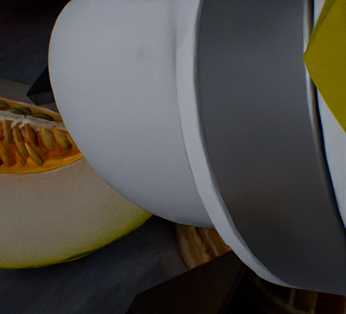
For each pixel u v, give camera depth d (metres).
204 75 0.080
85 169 0.251
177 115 0.097
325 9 0.062
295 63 0.069
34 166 0.248
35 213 0.253
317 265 0.081
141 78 0.100
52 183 0.249
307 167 0.071
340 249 0.075
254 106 0.074
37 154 0.245
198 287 0.226
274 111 0.072
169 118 0.099
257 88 0.074
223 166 0.081
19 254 0.260
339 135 0.066
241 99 0.076
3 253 0.257
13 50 0.336
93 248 0.270
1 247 0.256
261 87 0.073
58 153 0.248
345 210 0.070
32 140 0.237
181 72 0.084
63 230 0.261
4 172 0.241
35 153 0.244
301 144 0.070
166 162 0.109
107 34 0.106
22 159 0.246
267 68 0.072
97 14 0.109
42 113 0.246
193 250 0.315
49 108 0.263
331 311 0.314
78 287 0.296
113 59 0.105
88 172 0.252
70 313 0.288
